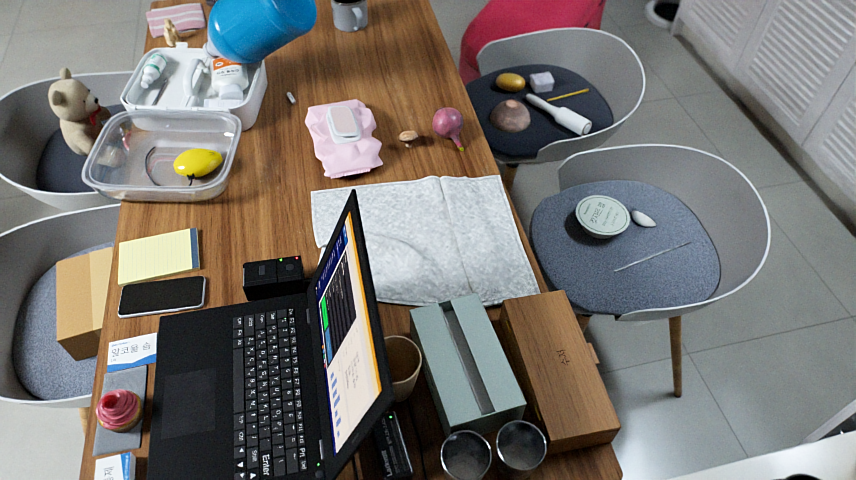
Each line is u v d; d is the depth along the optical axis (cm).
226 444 93.3
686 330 195.5
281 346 104.2
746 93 268.4
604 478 92.7
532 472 93.1
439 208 127.5
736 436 173.2
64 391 126.4
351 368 85.3
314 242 121.8
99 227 151.0
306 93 152.8
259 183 132.3
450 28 308.2
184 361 102.3
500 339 108.0
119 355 104.7
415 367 96.4
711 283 146.2
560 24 228.5
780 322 197.9
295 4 132.7
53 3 319.0
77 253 149.8
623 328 195.7
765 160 247.7
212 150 132.2
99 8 316.4
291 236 122.7
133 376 102.4
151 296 111.9
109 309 111.1
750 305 202.0
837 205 231.3
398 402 100.2
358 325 84.7
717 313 199.8
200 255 119.3
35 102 175.2
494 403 92.3
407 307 112.1
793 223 225.8
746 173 242.7
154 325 109.0
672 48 299.0
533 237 155.4
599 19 266.9
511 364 104.9
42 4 318.2
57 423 173.2
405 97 152.3
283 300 110.4
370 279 82.8
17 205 226.8
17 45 293.9
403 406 99.7
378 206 127.5
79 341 126.5
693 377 184.9
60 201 154.3
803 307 201.8
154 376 102.6
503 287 113.4
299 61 161.7
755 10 248.0
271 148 139.6
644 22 314.0
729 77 277.3
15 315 138.2
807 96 230.4
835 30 213.6
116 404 92.7
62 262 136.6
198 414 96.3
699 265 149.6
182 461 91.6
